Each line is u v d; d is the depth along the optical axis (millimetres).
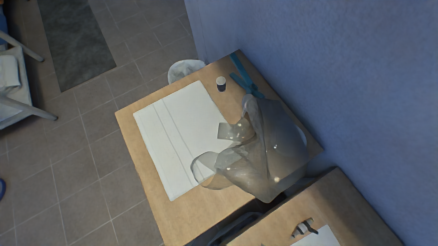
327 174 401
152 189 409
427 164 232
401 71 205
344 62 263
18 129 1333
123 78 1460
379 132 271
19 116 1163
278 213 377
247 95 430
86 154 1231
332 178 397
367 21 209
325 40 272
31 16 1818
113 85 1439
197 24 830
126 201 1103
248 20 433
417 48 182
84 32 1680
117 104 1370
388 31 196
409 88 206
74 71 1509
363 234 355
